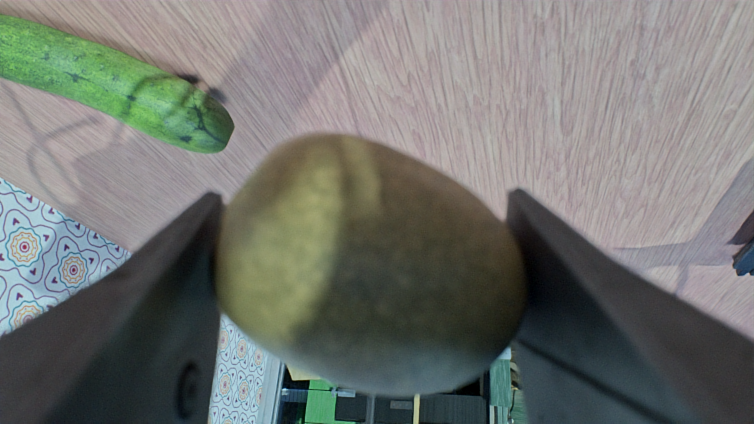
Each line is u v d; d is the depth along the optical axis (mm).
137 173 503
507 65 331
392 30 313
